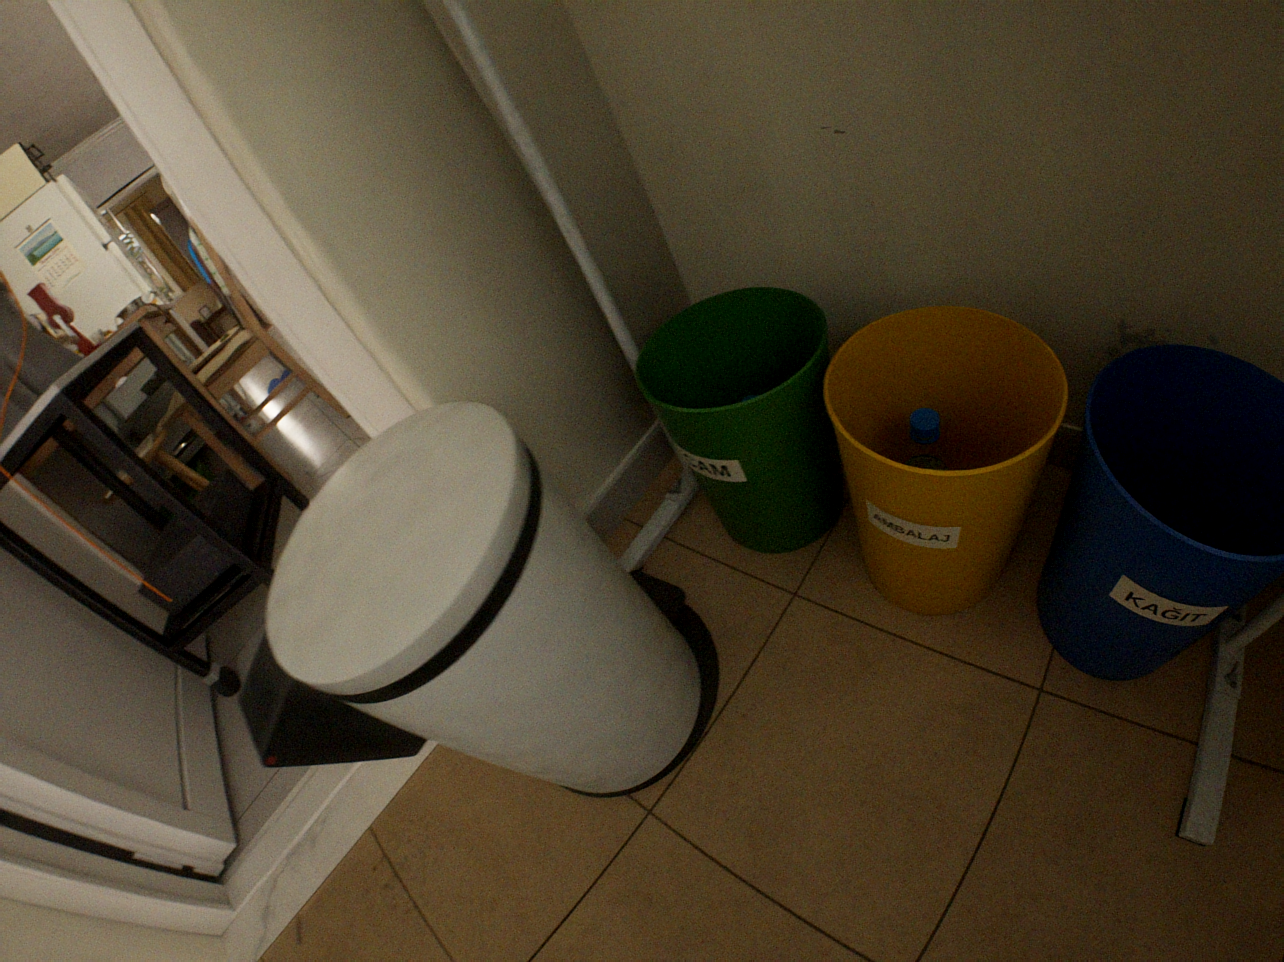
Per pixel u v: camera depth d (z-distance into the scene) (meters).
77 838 0.404
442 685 0.282
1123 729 0.358
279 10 0.320
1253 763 0.263
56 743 0.411
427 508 0.321
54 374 0.547
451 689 0.288
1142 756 0.330
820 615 0.606
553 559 0.345
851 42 0.406
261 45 0.322
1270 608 0.273
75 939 0.266
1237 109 0.224
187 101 0.344
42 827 0.363
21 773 0.319
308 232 0.414
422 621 0.261
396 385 0.614
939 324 0.489
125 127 2.752
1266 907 0.179
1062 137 0.346
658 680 0.473
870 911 0.348
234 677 0.873
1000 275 0.491
